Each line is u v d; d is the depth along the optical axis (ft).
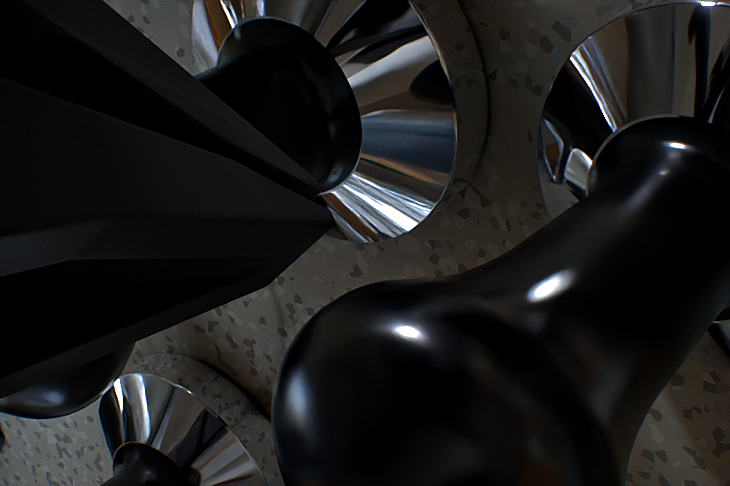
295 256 0.419
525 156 0.743
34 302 0.368
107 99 0.356
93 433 1.172
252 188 0.376
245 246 0.379
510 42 0.714
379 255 0.850
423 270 0.832
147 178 0.325
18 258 0.279
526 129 0.734
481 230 0.787
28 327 0.364
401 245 0.834
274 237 0.388
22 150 0.284
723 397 0.734
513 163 0.750
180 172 0.342
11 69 0.339
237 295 0.418
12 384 0.362
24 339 0.361
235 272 0.406
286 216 0.385
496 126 0.746
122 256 0.327
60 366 0.373
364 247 0.855
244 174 0.377
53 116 0.304
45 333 0.365
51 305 0.371
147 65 0.365
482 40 0.725
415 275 0.838
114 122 0.328
